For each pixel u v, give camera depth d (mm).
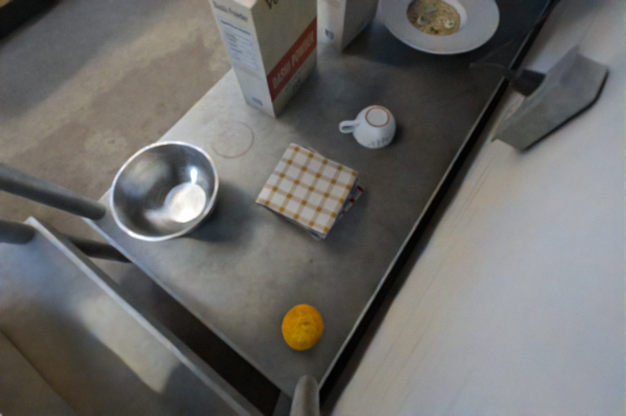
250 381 634
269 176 565
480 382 193
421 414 232
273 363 451
